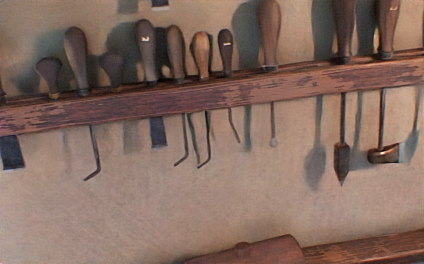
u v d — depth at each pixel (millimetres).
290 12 784
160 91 748
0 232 866
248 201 924
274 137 831
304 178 922
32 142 806
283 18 786
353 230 995
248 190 913
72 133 810
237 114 844
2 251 883
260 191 919
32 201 851
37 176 833
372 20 812
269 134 871
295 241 878
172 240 933
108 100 740
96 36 751
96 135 819
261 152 884
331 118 878
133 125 822
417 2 812
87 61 734
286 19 788
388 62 791
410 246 970
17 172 824
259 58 808
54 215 869
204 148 862
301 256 863
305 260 955
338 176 876
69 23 736
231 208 924
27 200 849
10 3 711
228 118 845
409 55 826
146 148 844
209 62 797
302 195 938
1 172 819
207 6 759
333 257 957
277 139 878
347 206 967
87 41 752
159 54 778
